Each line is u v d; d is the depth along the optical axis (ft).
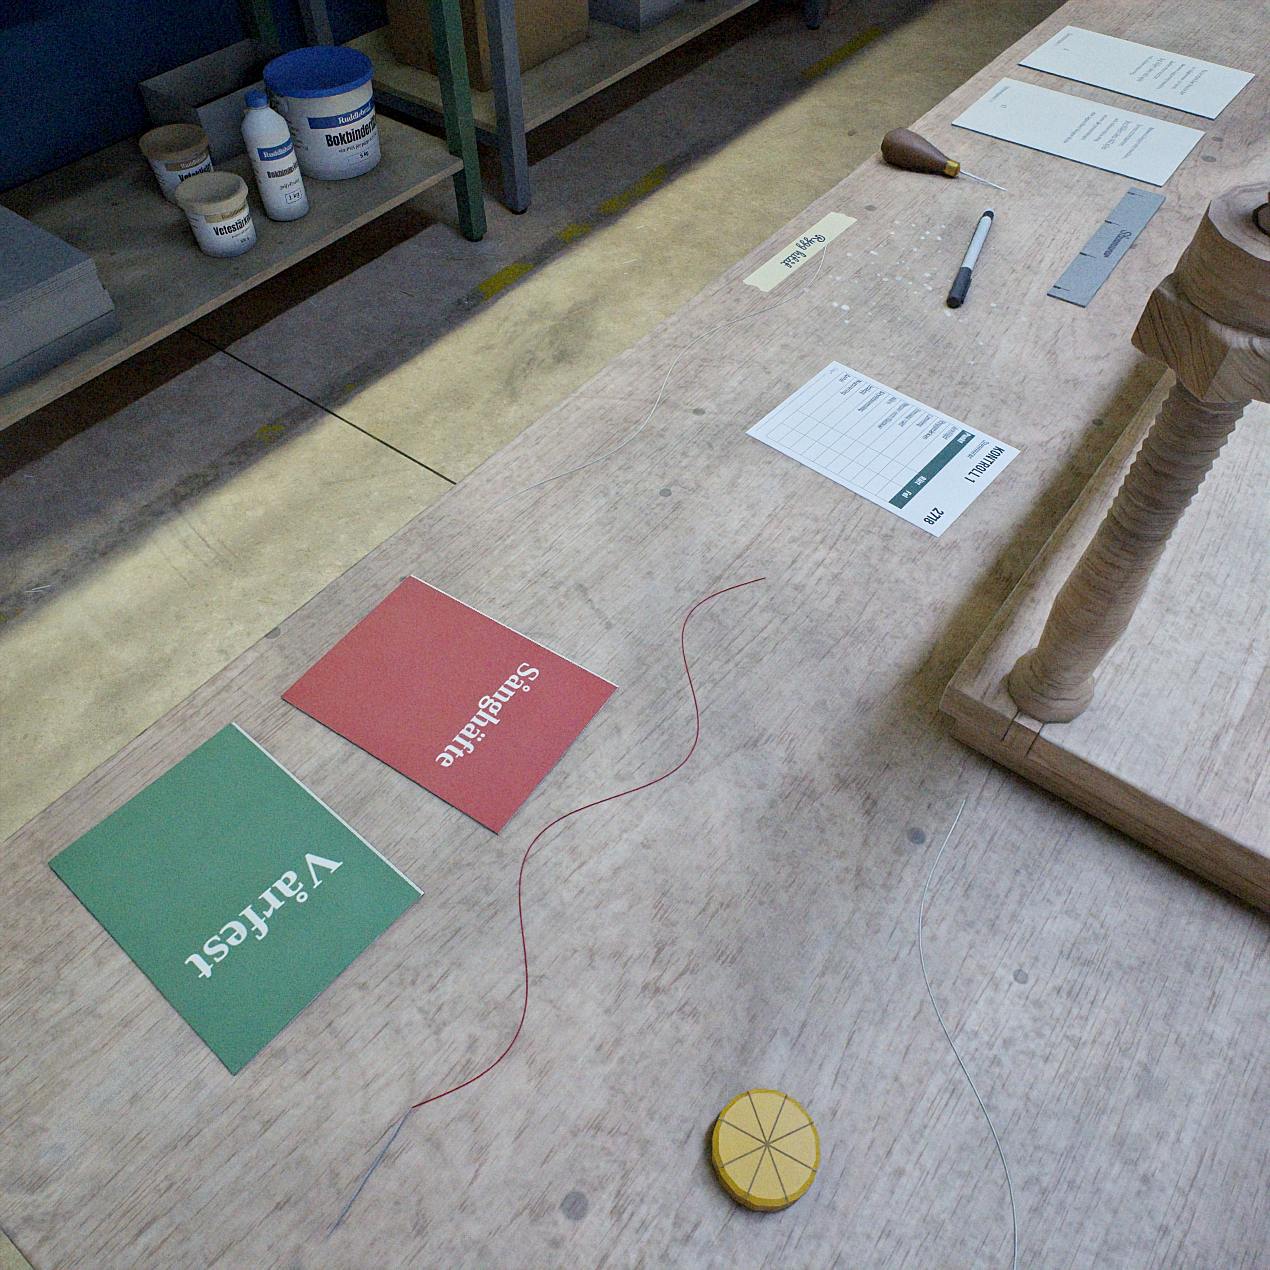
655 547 2.008
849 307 2.526
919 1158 1.320
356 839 1.601
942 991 1.456
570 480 2.130
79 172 7.068
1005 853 1.592
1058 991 1.456
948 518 2.056
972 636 1.866
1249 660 1.650
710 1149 1.326
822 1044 1.410
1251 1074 1.385
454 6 6.481
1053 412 2.270
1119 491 1.293
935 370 2.366
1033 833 1.614
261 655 1.839
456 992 1.455
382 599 1.923
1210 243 1.000
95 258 6.379
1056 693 1.536
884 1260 1.248
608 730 1.737
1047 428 2.235
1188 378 1.058
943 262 2.655
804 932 1.511
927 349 2.417
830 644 1.855
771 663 1.827
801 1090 1.372
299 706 1.761
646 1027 1.424
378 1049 1.406
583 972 1.473
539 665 1.817
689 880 1.564
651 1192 1.295
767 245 2.707
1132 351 2.412
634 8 8.439
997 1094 1.369
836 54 9.852
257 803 1.641
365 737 1.721
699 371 2.364
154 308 6.036
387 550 2.003
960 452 2.183
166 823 1.619
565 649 1.847
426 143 7.335
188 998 1.444
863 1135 1.337
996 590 1.937
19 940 1.504
